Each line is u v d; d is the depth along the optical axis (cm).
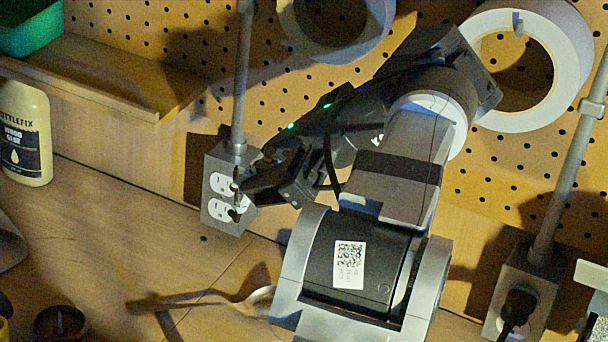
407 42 80.5
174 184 129.1
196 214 128.1
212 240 124.1
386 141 68.6
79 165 135.3
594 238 99.4
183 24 111.4
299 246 60.4
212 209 120.6
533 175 99.1
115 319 112.4
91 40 119.3
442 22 95.6
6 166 130.8
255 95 111.4
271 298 114.8
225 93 113.4
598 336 85.5
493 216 103.8
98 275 118.0
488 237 108.8
